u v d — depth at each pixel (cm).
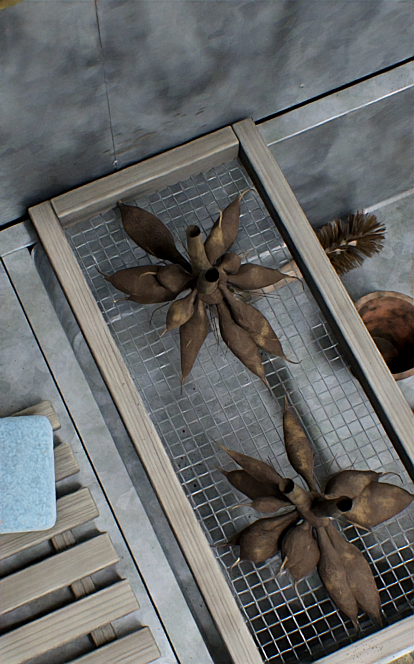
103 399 138.0
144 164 114.3
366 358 107.4
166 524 133.0
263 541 101.6
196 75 105.3
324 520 99.9
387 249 143.9
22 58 91.4
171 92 106.1
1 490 100.3
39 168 108.5
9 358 111.0
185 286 108.3
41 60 92.7
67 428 108.6
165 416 137.2
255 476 101.7
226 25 99.8
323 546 101.5
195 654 102.1
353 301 141.7
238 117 116.5
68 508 103.3
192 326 108.3
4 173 106.5
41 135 103.2
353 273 142.9
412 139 133.0
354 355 107.6
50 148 106.0
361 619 129.2
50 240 111.8
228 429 136.6
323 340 140.1
